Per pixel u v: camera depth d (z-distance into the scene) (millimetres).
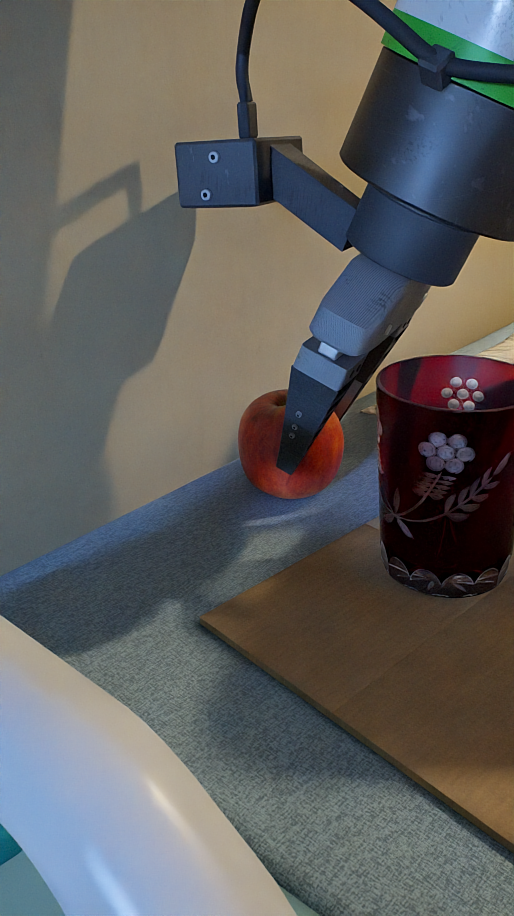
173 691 314
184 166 385
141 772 125
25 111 356
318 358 354
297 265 534
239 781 272
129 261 425
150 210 426
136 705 307
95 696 139
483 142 313
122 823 119
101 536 426
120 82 389
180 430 493
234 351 511
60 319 402
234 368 515
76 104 374
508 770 268
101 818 119
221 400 515
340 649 329
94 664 330
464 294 733
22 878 179
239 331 509
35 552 433
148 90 403
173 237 444
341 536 419
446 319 720
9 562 421
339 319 343
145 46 394
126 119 398
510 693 302
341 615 350
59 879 120
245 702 307
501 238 343
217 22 424
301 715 300
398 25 300
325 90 505
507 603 354
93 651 338
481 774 267
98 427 442
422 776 267
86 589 380
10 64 344
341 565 386
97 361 428
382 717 293
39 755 127
